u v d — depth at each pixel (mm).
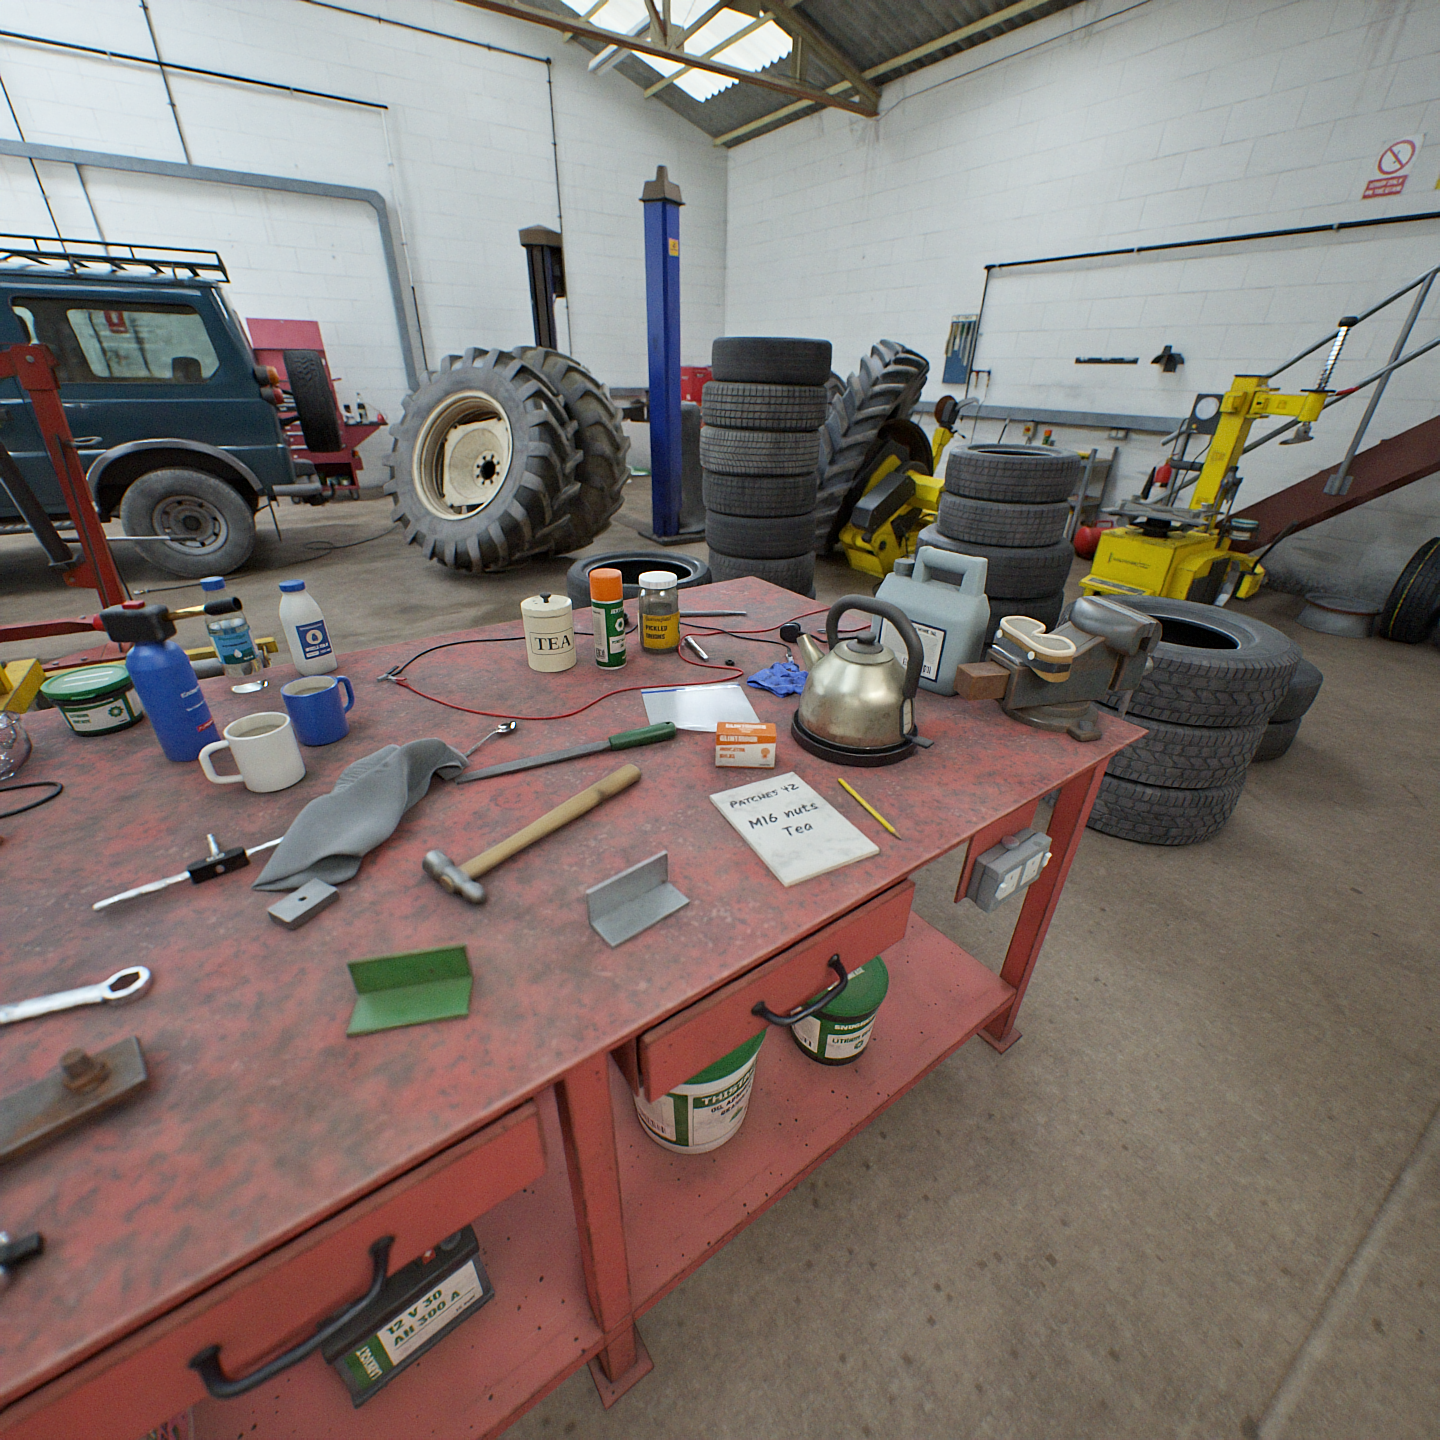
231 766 1032
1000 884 995
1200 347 5094
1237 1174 1355
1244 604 4770
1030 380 6254
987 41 5835
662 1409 1033
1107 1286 1184
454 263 7772
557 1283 1010
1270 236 4564
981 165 6143
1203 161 4808
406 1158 531
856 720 1042
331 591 4610
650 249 5127
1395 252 4141
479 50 7120
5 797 948
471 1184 618
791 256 8413
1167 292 5184
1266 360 4787
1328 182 4309
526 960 709
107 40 5772
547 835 897
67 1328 434
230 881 806
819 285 8143
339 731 1102
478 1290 968
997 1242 1240
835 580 5101
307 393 5115
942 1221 1269
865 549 5428
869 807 958
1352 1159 1385
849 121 7212
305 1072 593
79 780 990
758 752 1042
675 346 5481
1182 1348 1110
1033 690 1163
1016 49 5657
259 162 6573
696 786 1009
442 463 4990
